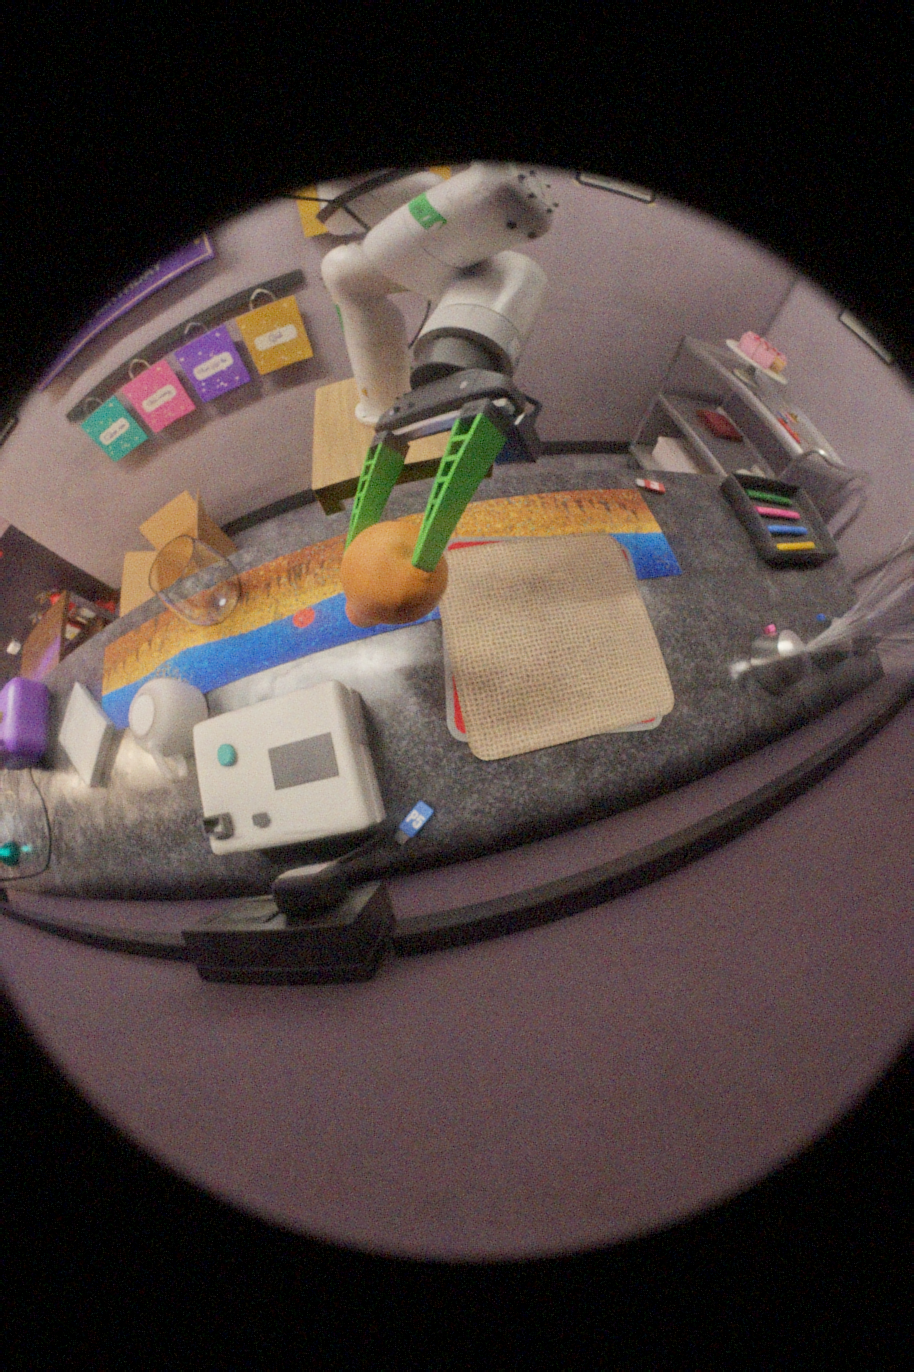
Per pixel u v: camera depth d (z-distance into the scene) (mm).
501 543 373
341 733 276
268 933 129
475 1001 103
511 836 327
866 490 586
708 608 375
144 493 864
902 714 171
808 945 60
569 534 378
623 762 341
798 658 303
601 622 361
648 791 336
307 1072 66
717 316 563
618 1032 68
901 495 431
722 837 163
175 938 153
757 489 420
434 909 214
